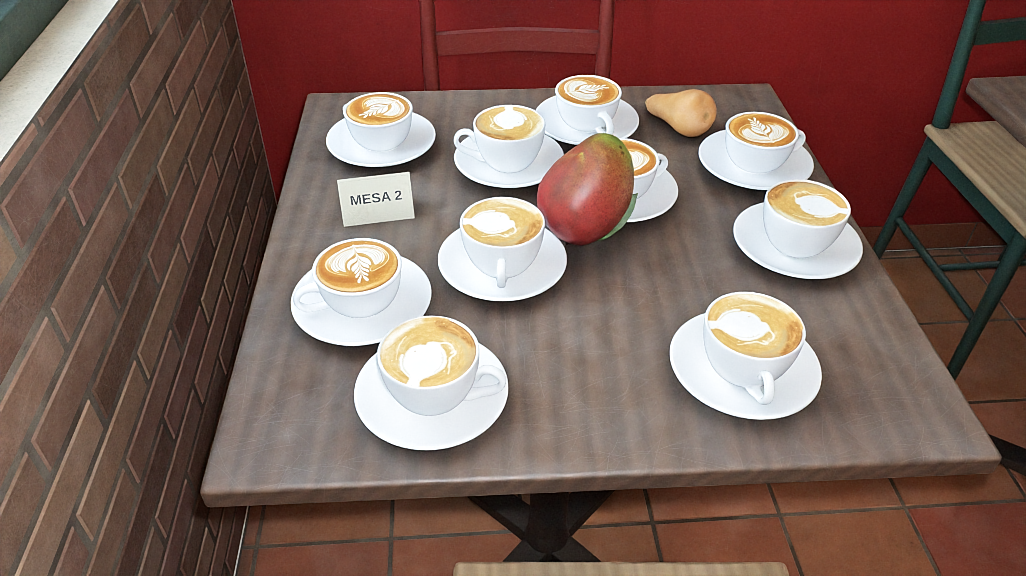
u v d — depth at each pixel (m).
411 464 0.760
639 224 1.040
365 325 0.888
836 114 1.908
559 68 1.781
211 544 1.358
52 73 0.916
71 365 0.903
